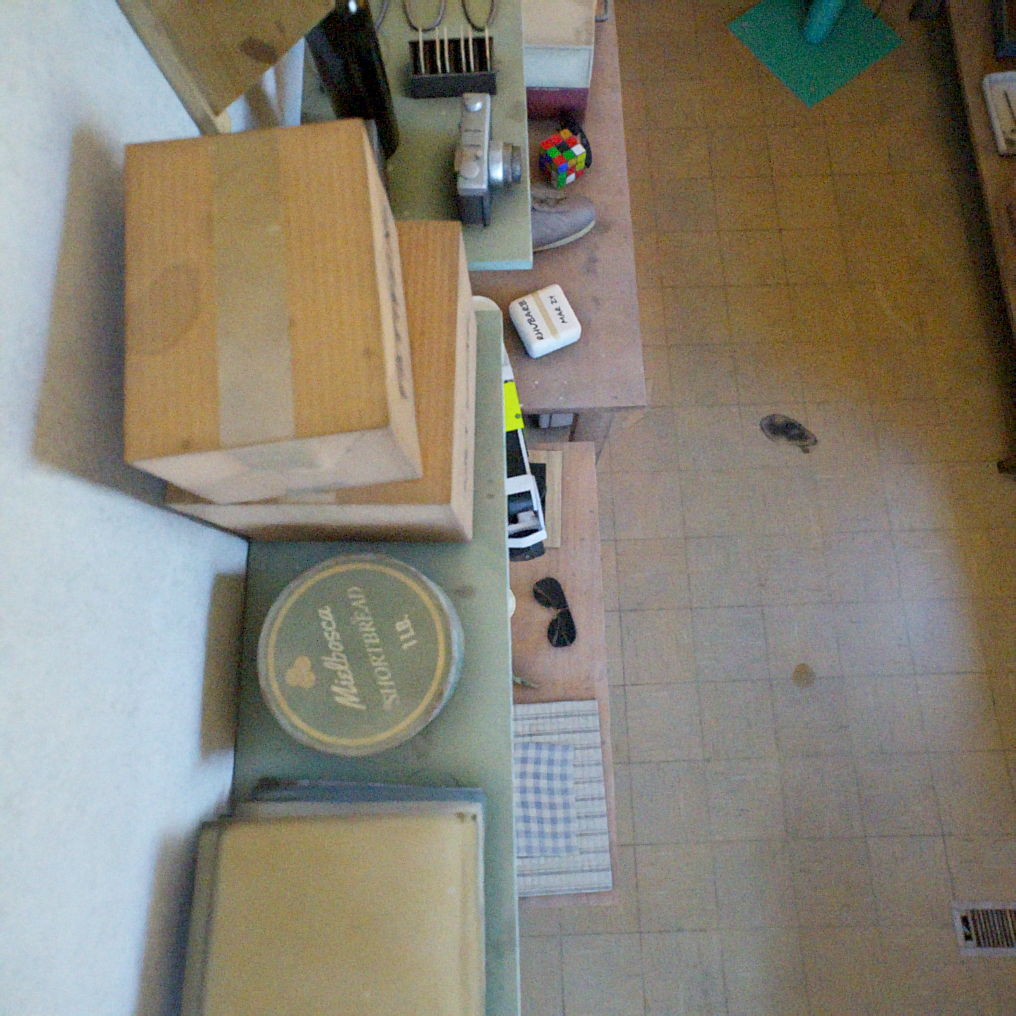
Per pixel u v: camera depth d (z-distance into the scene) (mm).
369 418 414
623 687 2009
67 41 467
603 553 2104
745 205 2403
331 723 603
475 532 732
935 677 2017
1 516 390
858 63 2535
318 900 518
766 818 1923
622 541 2113
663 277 2334
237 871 525
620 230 1400
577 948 1845
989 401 2227
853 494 2150
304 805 607
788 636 2044
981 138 2234
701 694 2004
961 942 1850
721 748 1968
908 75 2537
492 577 720
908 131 2478
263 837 532
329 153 460
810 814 1926
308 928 513
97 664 471
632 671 2020
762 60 2543
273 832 533
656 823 1920
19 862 399
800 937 1853
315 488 523
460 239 601
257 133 463
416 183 825
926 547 2110
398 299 530
